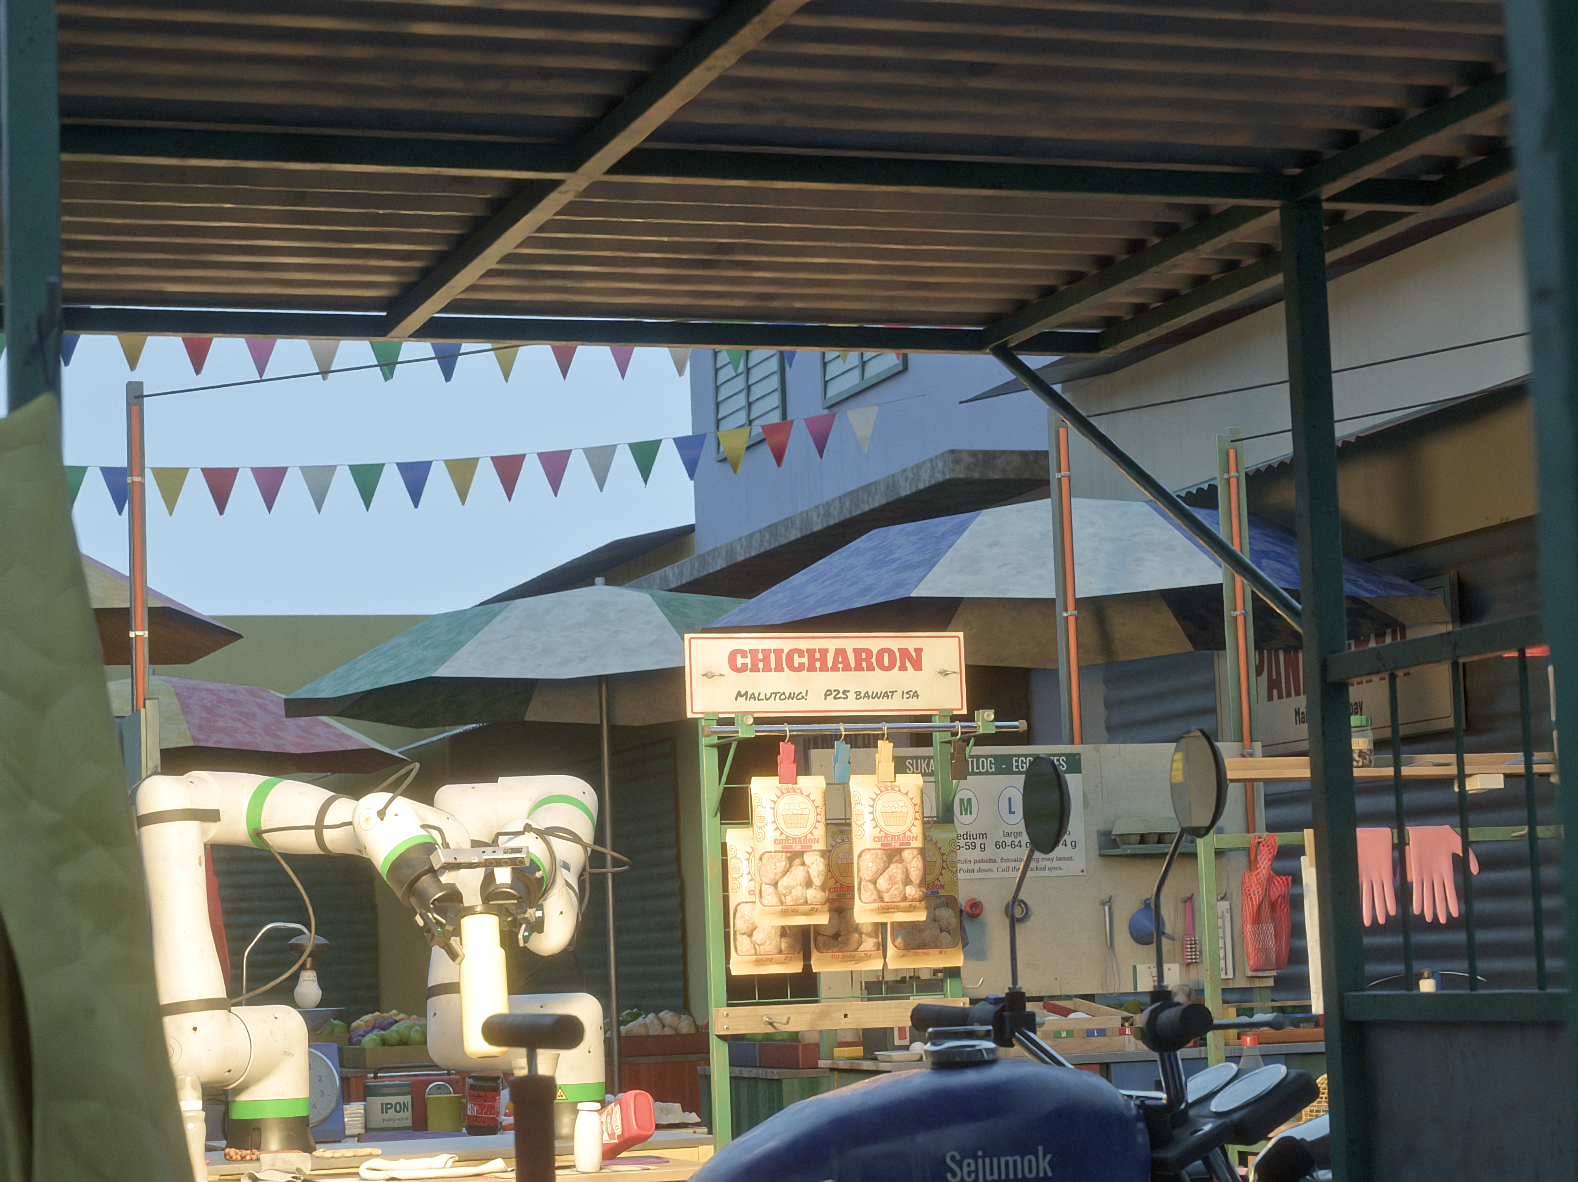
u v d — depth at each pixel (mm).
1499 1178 2843
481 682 13044
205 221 3186
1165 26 2657
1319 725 3091
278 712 14698
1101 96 2881
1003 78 2785
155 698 7331
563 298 3613
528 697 13264
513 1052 6058
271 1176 5378
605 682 12310
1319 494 3112
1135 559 9496
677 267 3485
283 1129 5826
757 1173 3240
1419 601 10278
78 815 1834
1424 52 2745
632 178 2950
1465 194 3139
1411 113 2977
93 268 3378
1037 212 3286
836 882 5736
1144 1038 3237
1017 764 8456
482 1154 5783
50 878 1814
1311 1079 3404
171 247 3316
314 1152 5567
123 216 3157
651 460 14853
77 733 1844
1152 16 2646
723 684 5789
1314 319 3130
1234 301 3619
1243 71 2780
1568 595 910
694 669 5776
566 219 3280
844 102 2829
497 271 3495
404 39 2617
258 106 2807
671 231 3322
